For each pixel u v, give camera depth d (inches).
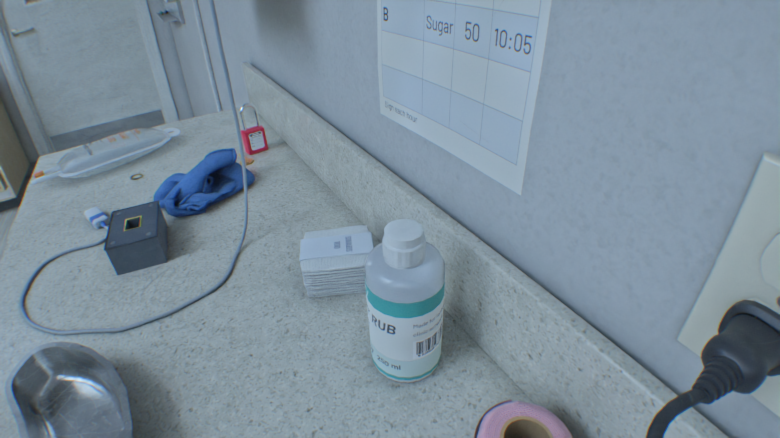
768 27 5.68
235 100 51.52
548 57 9.82
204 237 21.78
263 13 29.55
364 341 15.72
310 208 23.67
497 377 14.18
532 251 12.51
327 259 17.28
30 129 109.87
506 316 13.14
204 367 15.00
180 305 17.44
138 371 14.88
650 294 9.31
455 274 15.15
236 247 20.94
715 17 6.37
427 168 16.35
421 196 16.49
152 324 16.81
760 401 7.26
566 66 9.46
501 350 14.00
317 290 17.52
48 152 115.50
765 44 5.82
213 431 12.92
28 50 103.30
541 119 10.65
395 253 11.77
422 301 12.04
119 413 13.33
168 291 18.44
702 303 7.97
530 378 12.99
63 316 17.28
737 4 5.98
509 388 13.80
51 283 19.14
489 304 13.79
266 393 14.04
